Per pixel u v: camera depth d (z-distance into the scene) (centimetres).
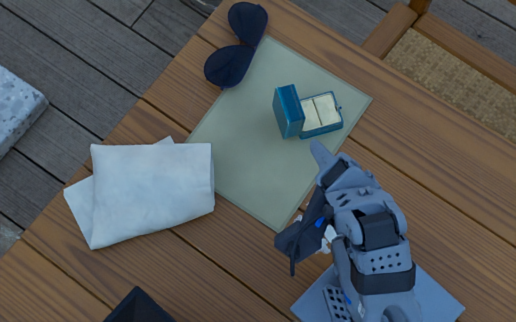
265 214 93.2
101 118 178.1
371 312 69.2
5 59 183.3
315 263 91.4
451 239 92.2
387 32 134.3
